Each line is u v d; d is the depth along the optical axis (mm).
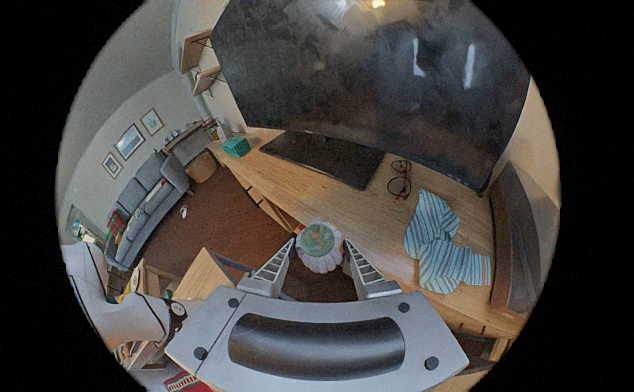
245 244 871
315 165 365
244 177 432
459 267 119
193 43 371
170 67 1131
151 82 1013
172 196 1235
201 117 2381
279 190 350
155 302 110
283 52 216
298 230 792
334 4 78
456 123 118
